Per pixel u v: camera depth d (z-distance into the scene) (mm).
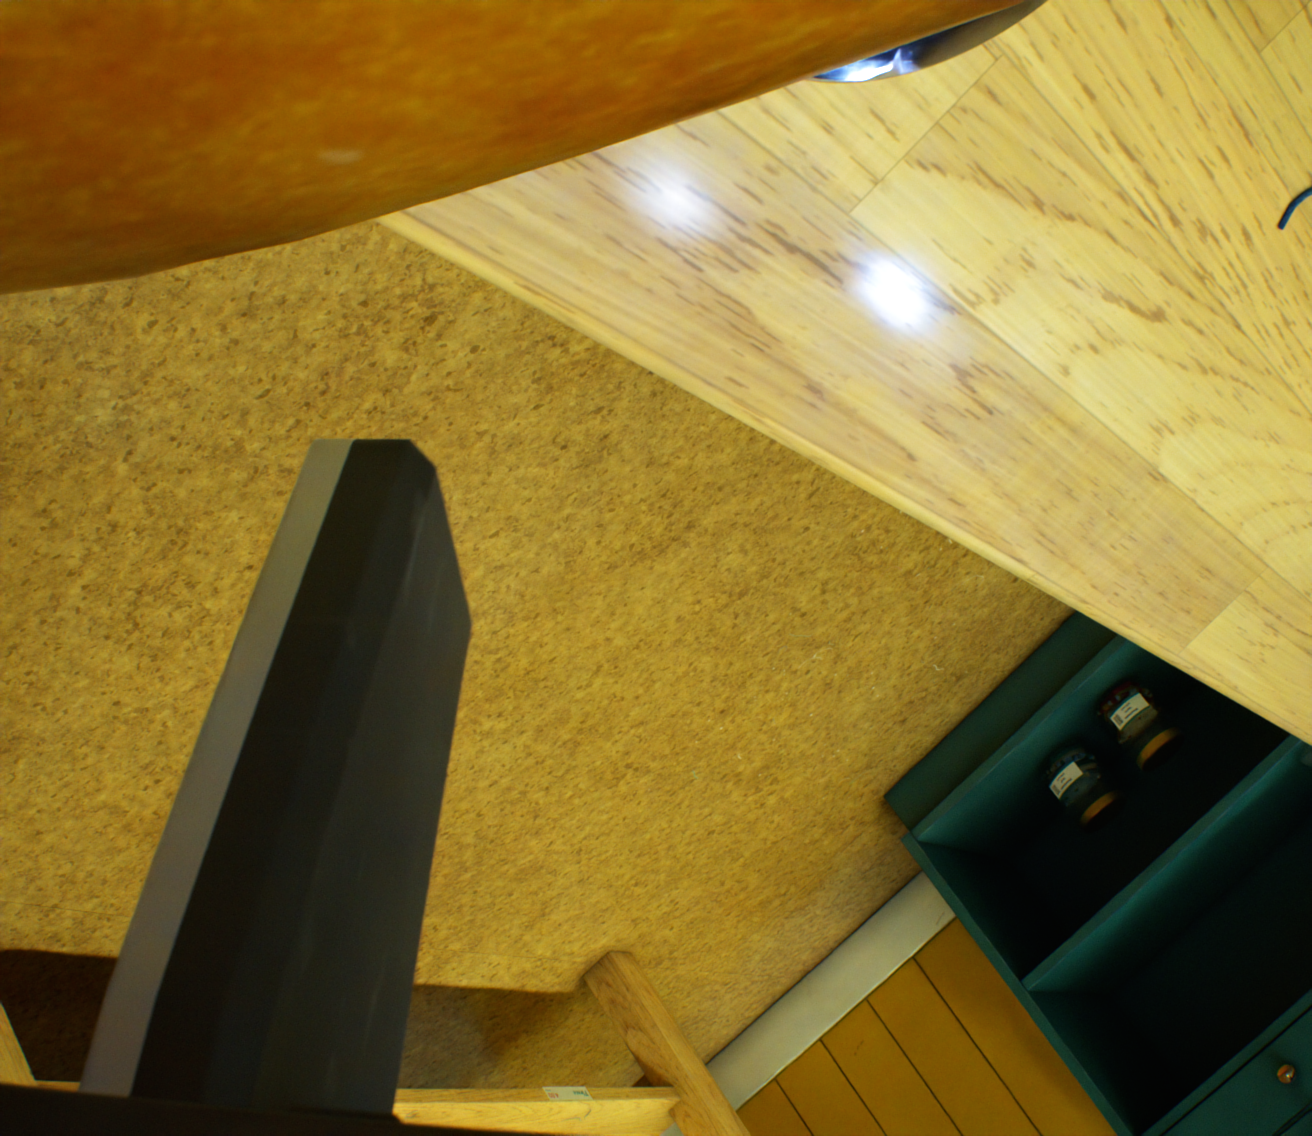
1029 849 3133
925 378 401
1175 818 3012
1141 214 400
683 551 2116
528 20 88
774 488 2123
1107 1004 2955
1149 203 399
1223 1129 2505
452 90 90
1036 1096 3057
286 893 109
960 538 463
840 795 2829
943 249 371
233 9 83
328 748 118
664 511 2039
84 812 1867
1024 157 363
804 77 103
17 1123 85
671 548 2099
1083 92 358
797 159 328
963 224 368
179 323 1480
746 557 2197
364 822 122
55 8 80
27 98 82
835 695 2577
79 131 84
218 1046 101
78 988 2095
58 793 1822
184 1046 100
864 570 2370
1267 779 2609
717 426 1979
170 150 87
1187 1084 2907
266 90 87
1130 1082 2744
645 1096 2603
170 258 97
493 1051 2837
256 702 120
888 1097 3193
